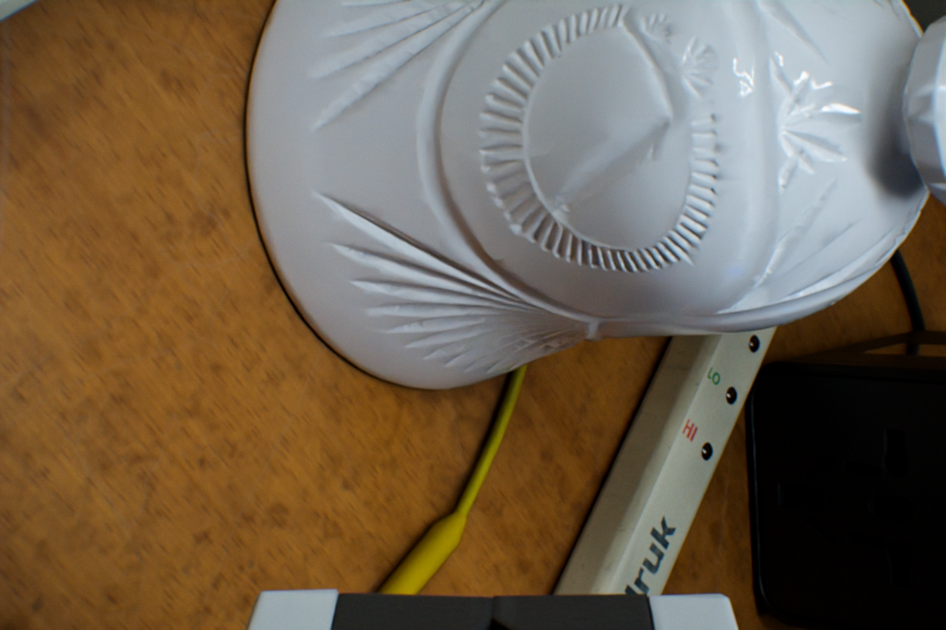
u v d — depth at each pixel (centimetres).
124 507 22.8
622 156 20.6
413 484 26.5
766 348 31.2
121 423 22.7
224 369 23.9
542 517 28.7
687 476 29.5
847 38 20.1
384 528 26.1
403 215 23.0
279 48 23.9
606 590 28.1
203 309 23.6
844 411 31.1
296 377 24.8
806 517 31.9
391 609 10.0
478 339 24.5
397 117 22.7
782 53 19.9
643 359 30.5
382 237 23.4
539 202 21.5
